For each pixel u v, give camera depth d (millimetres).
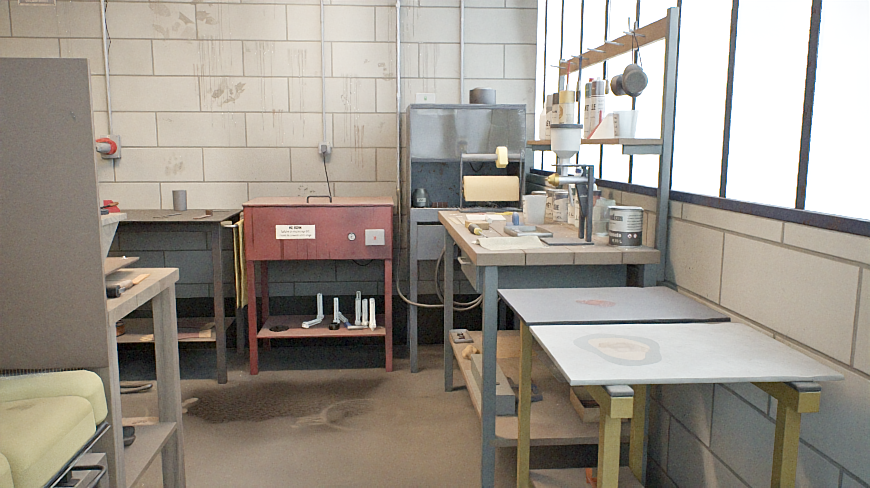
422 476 2504
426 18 3874
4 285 1657
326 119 3915
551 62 3620
